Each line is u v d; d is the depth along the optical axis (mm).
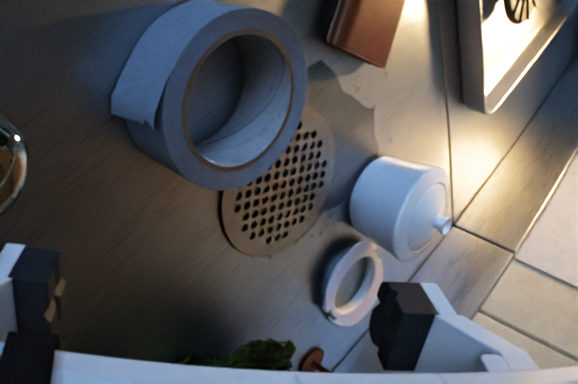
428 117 582
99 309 347
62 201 300
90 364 77
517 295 655
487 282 664
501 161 809
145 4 294
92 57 282
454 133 645
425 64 539
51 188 292
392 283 135
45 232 298
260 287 469
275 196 438
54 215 299
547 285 652
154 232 361
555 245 687
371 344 645
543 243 695
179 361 416
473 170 732
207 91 351
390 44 445
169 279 386
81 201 310
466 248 710
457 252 710
